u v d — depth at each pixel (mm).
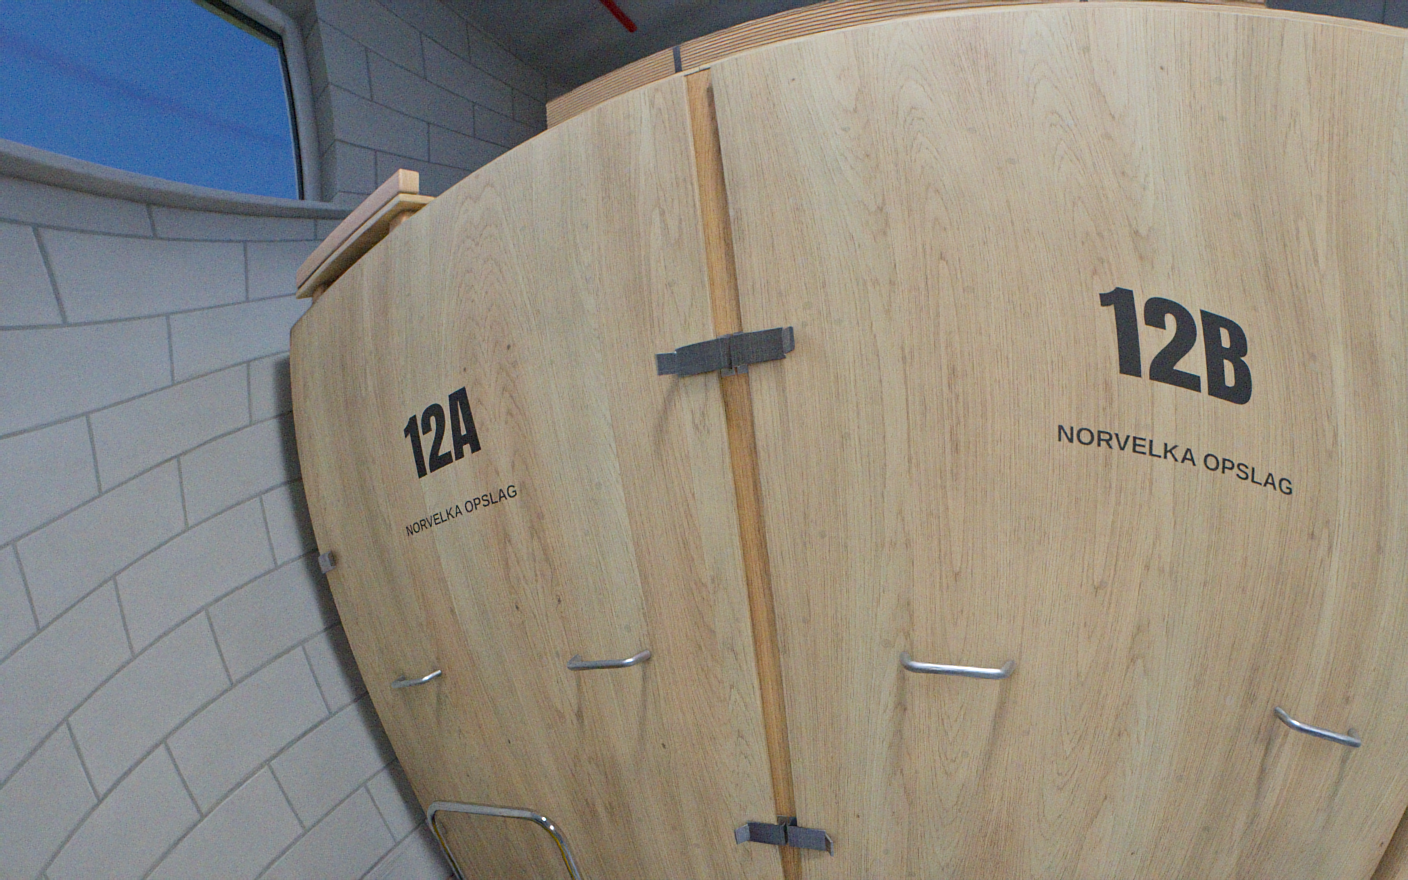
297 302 395
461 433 610
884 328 423
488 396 561
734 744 881
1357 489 310
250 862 945
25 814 290
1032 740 718
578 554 725
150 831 661
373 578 842
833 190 284
